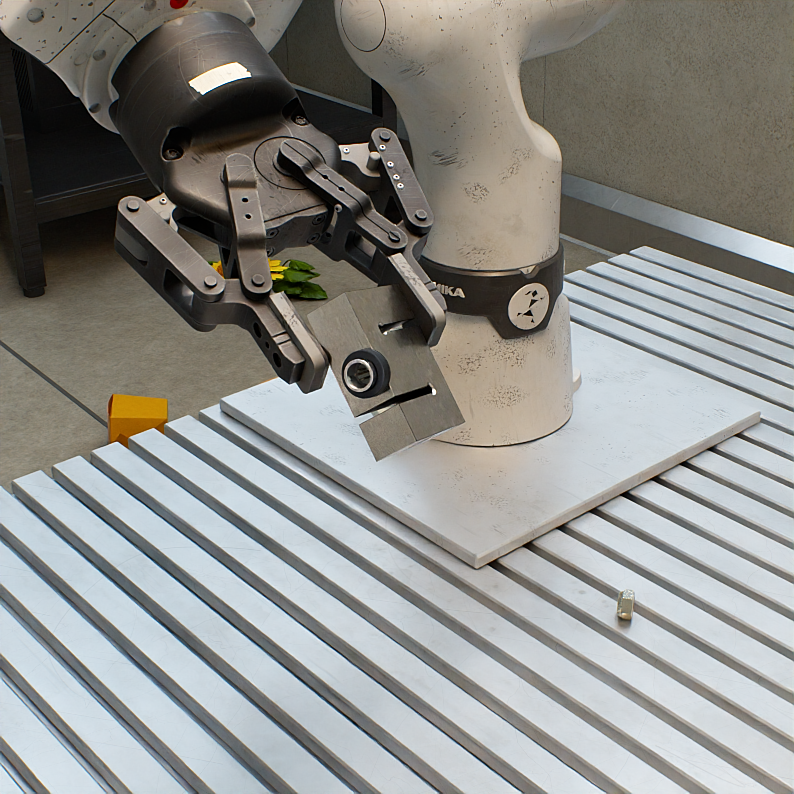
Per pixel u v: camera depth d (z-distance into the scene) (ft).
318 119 11.982
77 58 1.903
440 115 3.055
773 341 4.091
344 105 12.381
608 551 3.092
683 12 9.916
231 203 1.804
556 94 11.214
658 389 3.708
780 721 2.555
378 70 2.946
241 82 1.851
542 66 11.245
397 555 3.077
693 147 10.226
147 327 9.934
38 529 3.204
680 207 10.511
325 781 2.436
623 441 3.453
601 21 3.245
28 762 2.496
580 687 2.654
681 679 2.699
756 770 2.450
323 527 3.188
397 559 3.063
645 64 10.354
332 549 3.164
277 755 2.499
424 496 3.233
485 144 3.106
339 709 2.669
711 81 9.904
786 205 9.708
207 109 1.843
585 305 4.348
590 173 11.178
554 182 3.265
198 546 3.130
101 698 2.713
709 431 3.491
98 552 3.112
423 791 2.409
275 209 1.844
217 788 2.426
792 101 9.400
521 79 11.493
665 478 3.360
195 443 3.563
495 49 2.956
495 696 2.635
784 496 3.271
